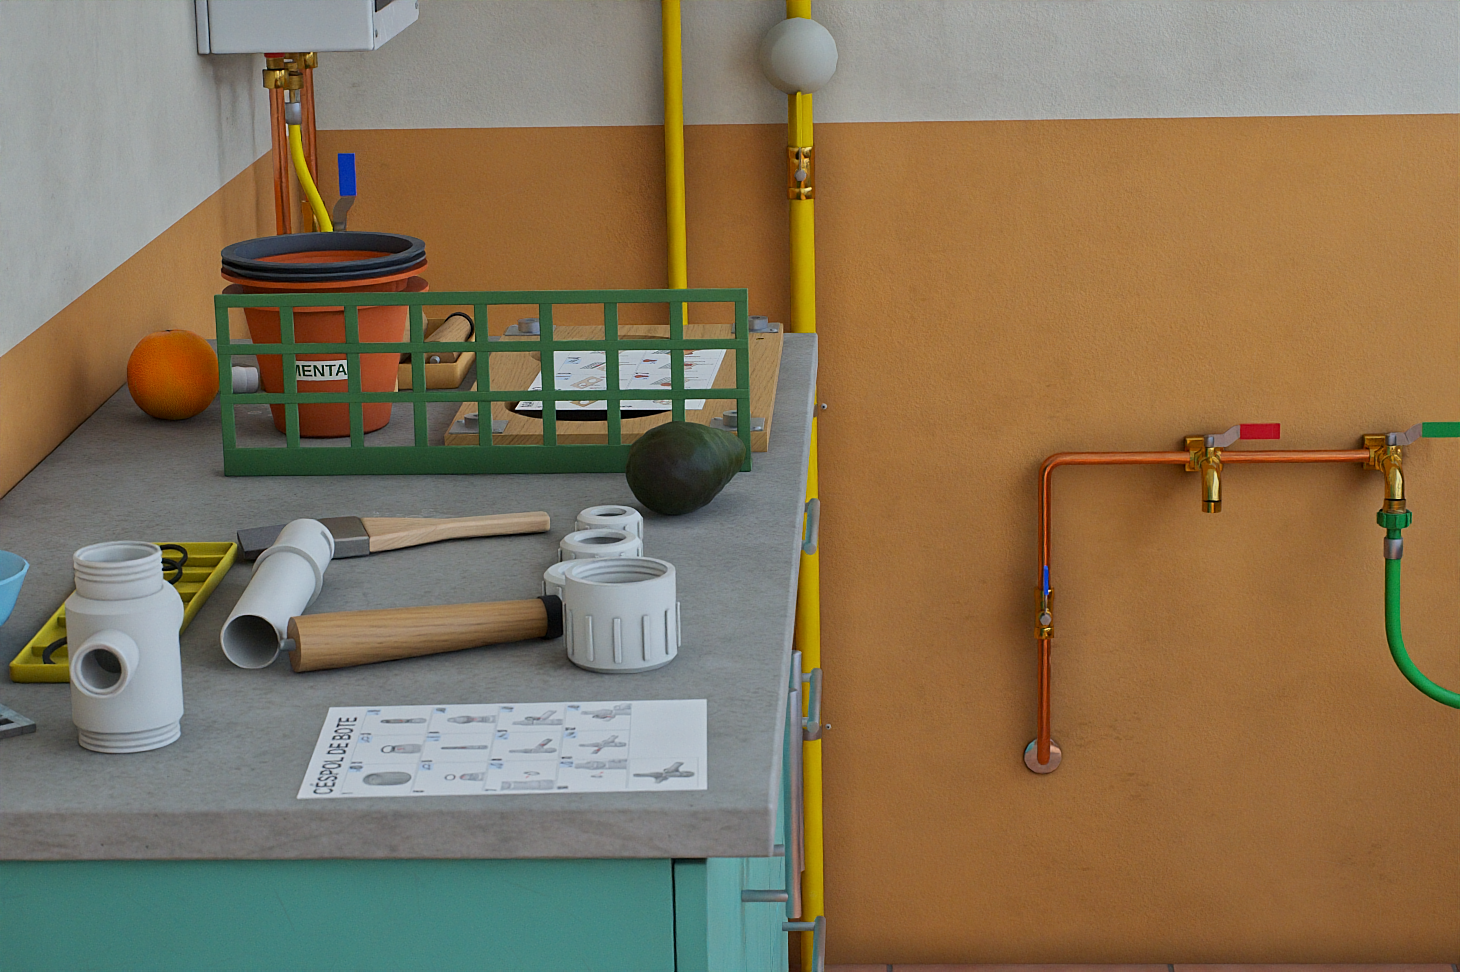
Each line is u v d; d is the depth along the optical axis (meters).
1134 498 3.731
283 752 1.837
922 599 3.772
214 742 1.857
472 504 2.386
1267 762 3.800
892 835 3.843
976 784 3.823
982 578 3.763
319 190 3.689
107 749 1.841
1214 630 3.765
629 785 1.768
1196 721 3.792
